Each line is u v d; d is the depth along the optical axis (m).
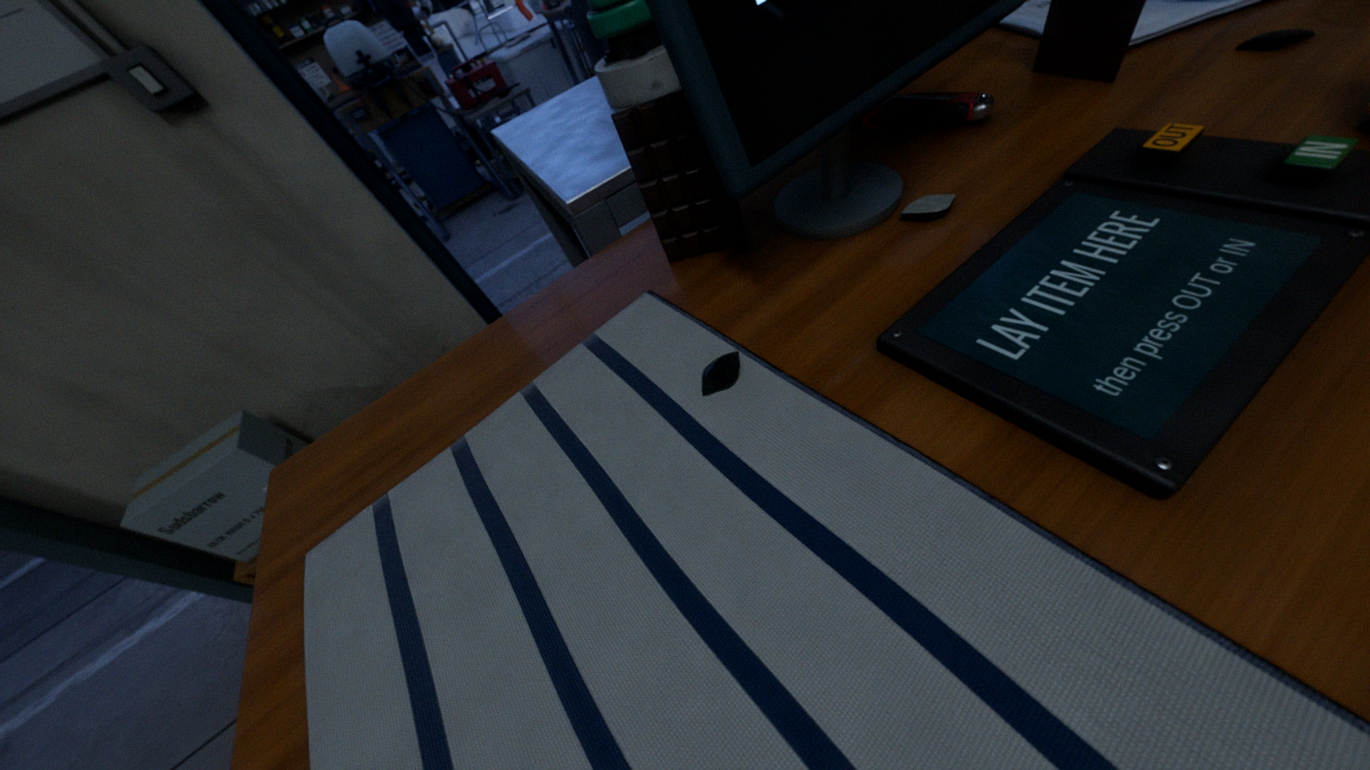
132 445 1.090
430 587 0.231
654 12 0.187
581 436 0.268
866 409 0.225
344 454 0.334
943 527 0.177
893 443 0.207
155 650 1.512
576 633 0.194
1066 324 0.208
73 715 1.438
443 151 3.233
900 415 0.217
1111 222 0.239
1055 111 0.342
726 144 0.213
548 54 4.683
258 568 0.284
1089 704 0.133
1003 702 0.139
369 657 0.215
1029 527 0.169
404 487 0.285
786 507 0.202
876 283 0.281
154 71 0.807
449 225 3.408
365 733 0.192
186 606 1.601
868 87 0.239
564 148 0.548
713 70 0.199
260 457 1.033
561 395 0.297
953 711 0.142
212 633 1.484
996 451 0.192
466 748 0.177
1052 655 0.143
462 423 0.315
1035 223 0.256
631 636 0.186
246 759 0.205
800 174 0.399
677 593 0.192
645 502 0.226
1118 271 0.218
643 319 0.325
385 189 1.199
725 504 0.212
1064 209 0.256
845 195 0.337
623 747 0.162
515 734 0.175
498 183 3.493
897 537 0.180
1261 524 0.150
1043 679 0.140
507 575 0.222
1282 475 0.157
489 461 0.277
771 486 0.210
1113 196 0.251
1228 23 0.349
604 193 0.446
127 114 0.837
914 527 0.180
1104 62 0.342
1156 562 0.152
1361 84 0.265
